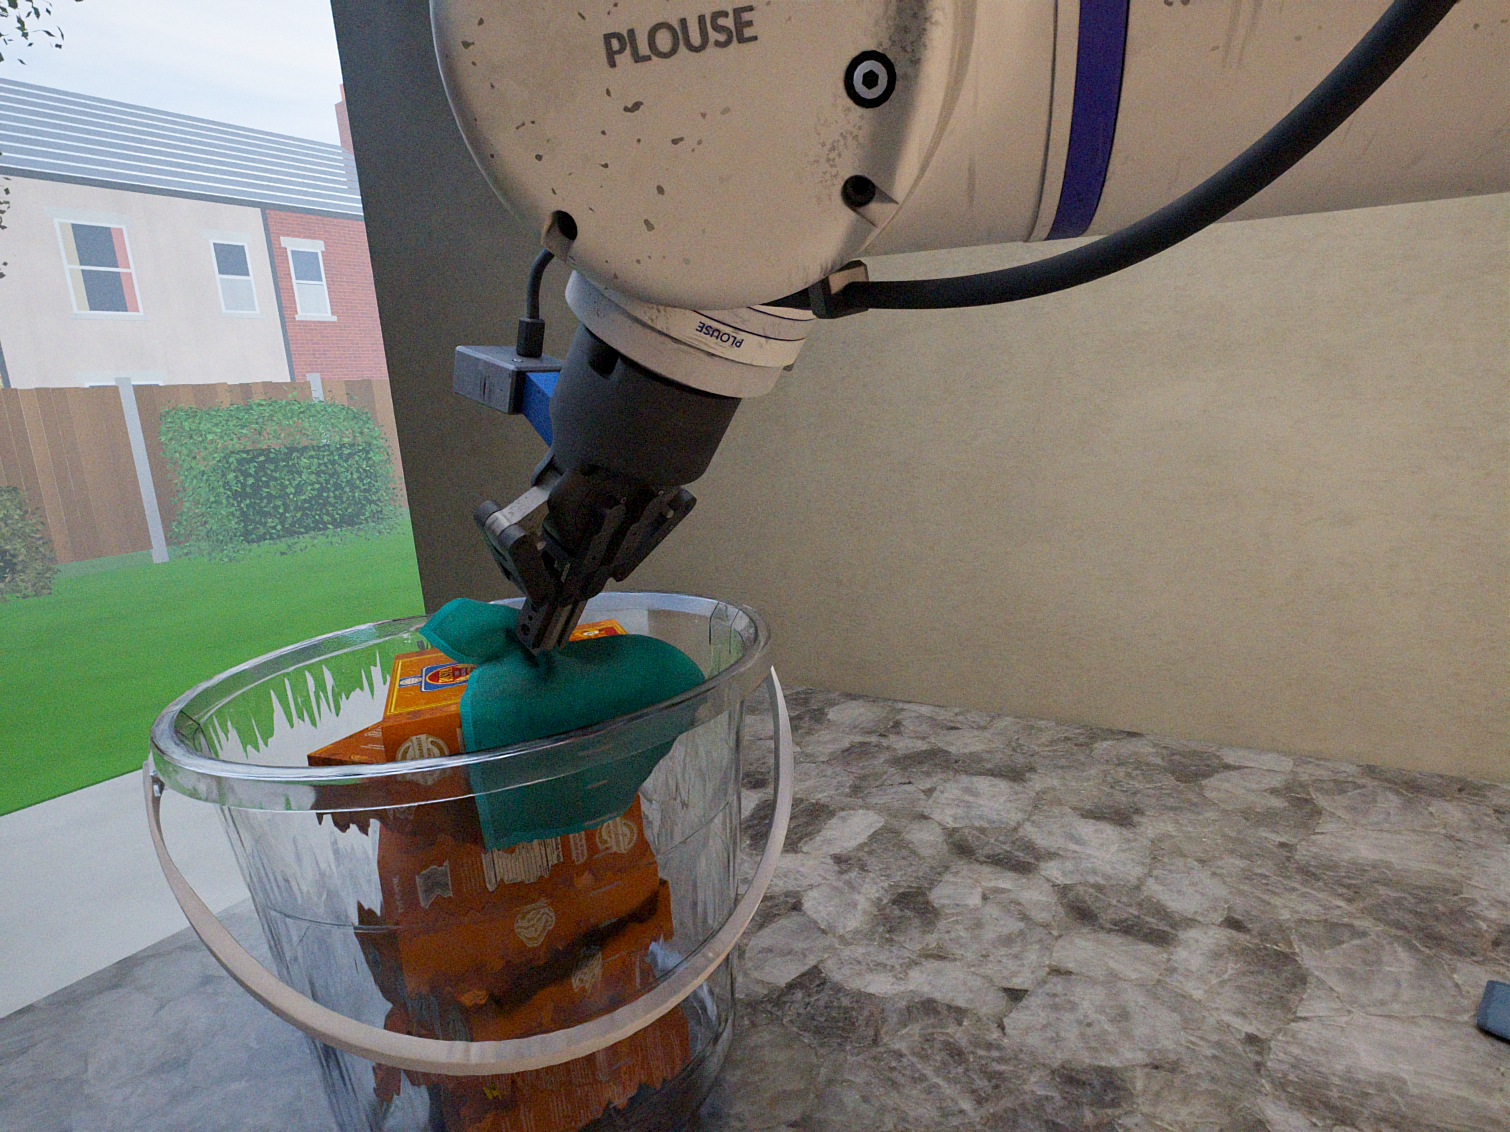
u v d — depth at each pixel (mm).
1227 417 1088
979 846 731
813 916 651
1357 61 104
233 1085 525
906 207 183
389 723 378
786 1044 523
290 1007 344
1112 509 1189
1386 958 554
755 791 870
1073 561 1233
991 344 1239
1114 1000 537
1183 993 538
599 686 403
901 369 1325
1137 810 769
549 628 427
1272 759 845
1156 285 1104
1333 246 993
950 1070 493
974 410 1272
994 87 162
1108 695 1241
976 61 155
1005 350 1230
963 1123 456
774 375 352
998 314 1225
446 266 1877
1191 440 1116
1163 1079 474
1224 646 1141
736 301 175
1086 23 155
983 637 1334
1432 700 1023
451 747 387
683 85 154
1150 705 1210
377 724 487
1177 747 889
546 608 415
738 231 164
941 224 193
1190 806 768
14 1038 584
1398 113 162
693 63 152
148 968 651
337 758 440
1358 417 1011
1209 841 708
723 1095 488
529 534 354
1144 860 689
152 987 628
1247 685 1134
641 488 400
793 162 158
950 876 690
